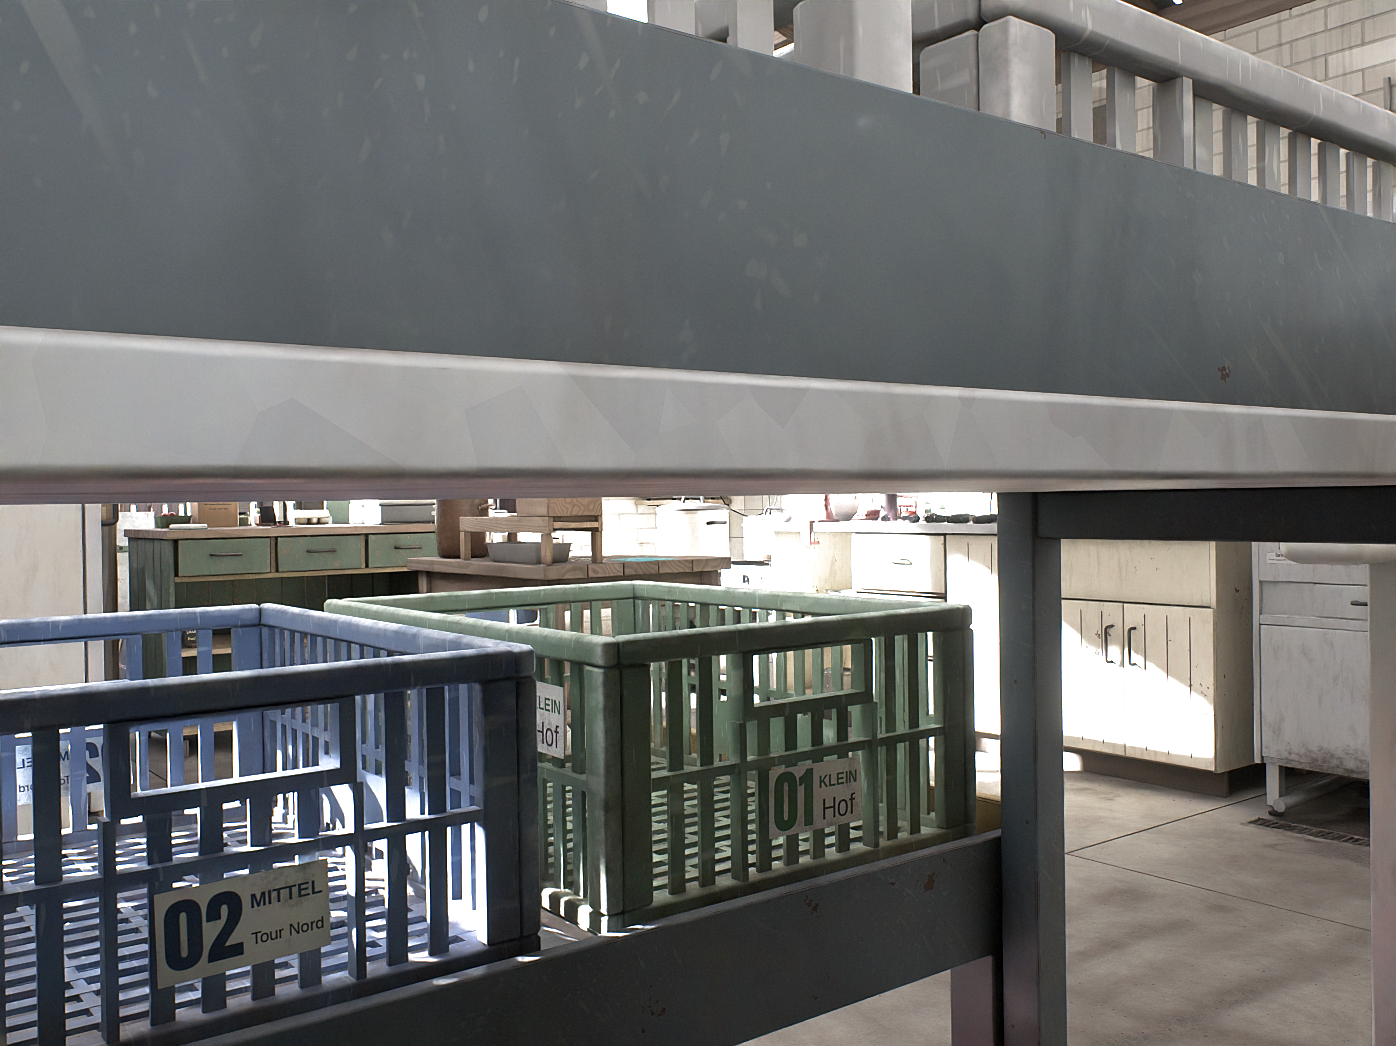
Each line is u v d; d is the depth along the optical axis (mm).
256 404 132
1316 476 270
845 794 774
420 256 178
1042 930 810
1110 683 4285
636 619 1149
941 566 4876
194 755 5016
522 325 188
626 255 200
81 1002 584
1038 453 211
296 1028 546
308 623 866
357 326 173
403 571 5997
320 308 170
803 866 756
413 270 178
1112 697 4280
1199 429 241
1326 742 3655
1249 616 4119
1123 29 346
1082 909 2983
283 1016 563
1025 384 261
